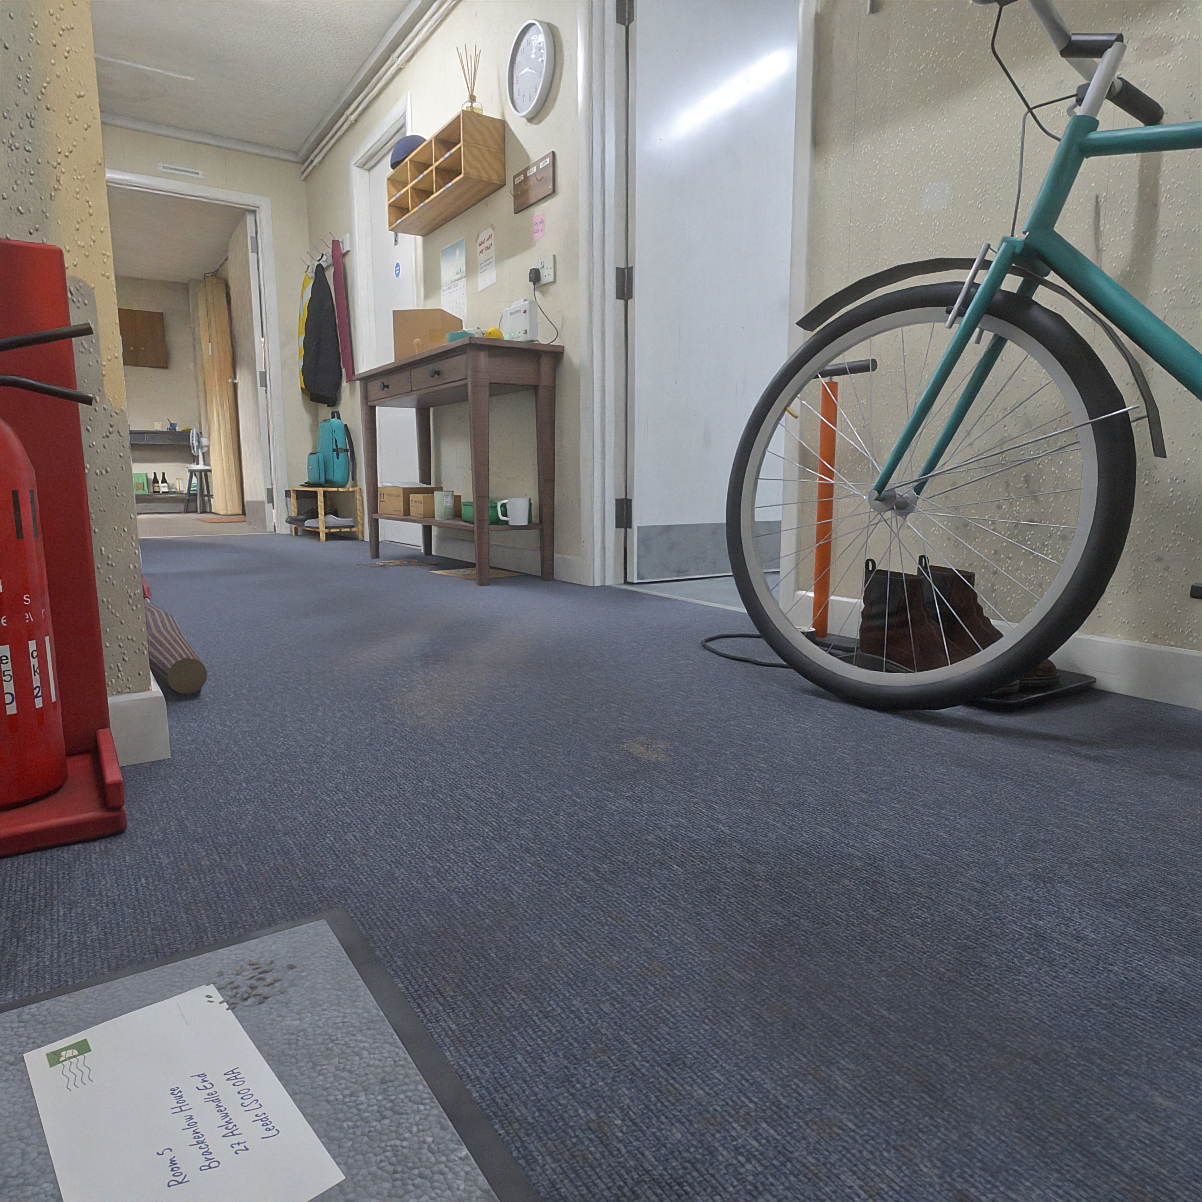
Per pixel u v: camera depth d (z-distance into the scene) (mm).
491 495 3325
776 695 1370
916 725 1205
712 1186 423
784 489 1979
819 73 1798
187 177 4750
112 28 3627
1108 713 1265
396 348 3177
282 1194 408
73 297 958
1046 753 1083
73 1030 530
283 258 5089
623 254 2638
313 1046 515
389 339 4330
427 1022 550
